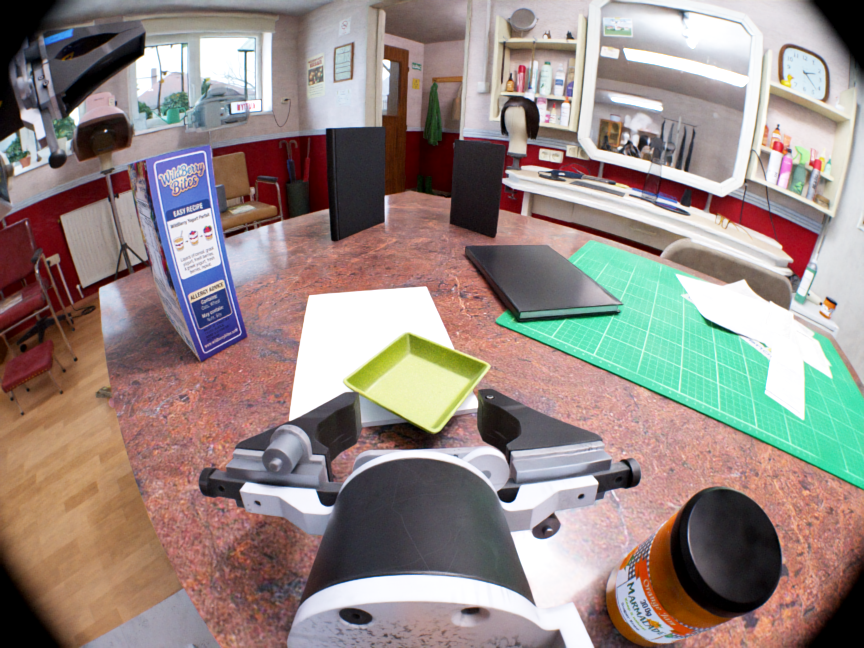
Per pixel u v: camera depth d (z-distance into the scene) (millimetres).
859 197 664
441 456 96
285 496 103
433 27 2874
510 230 692
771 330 388
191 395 251
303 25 2282
